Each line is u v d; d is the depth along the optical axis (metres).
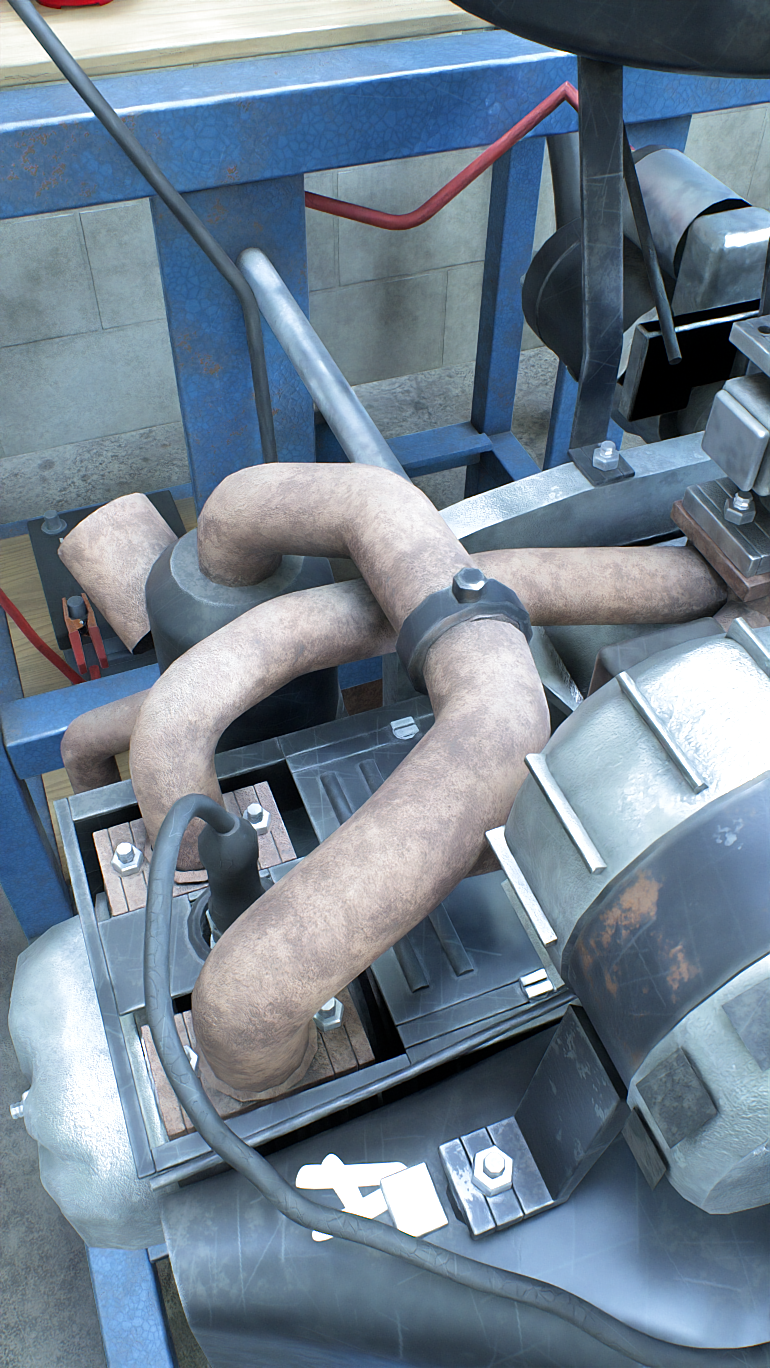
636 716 0.247
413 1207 0.336
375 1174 0.347
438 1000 0.396
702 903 0.224
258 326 0.618
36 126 0.573
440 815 0.317
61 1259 1.115
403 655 0.374
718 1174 0.219
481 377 1.633
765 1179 0.224
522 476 1.624
